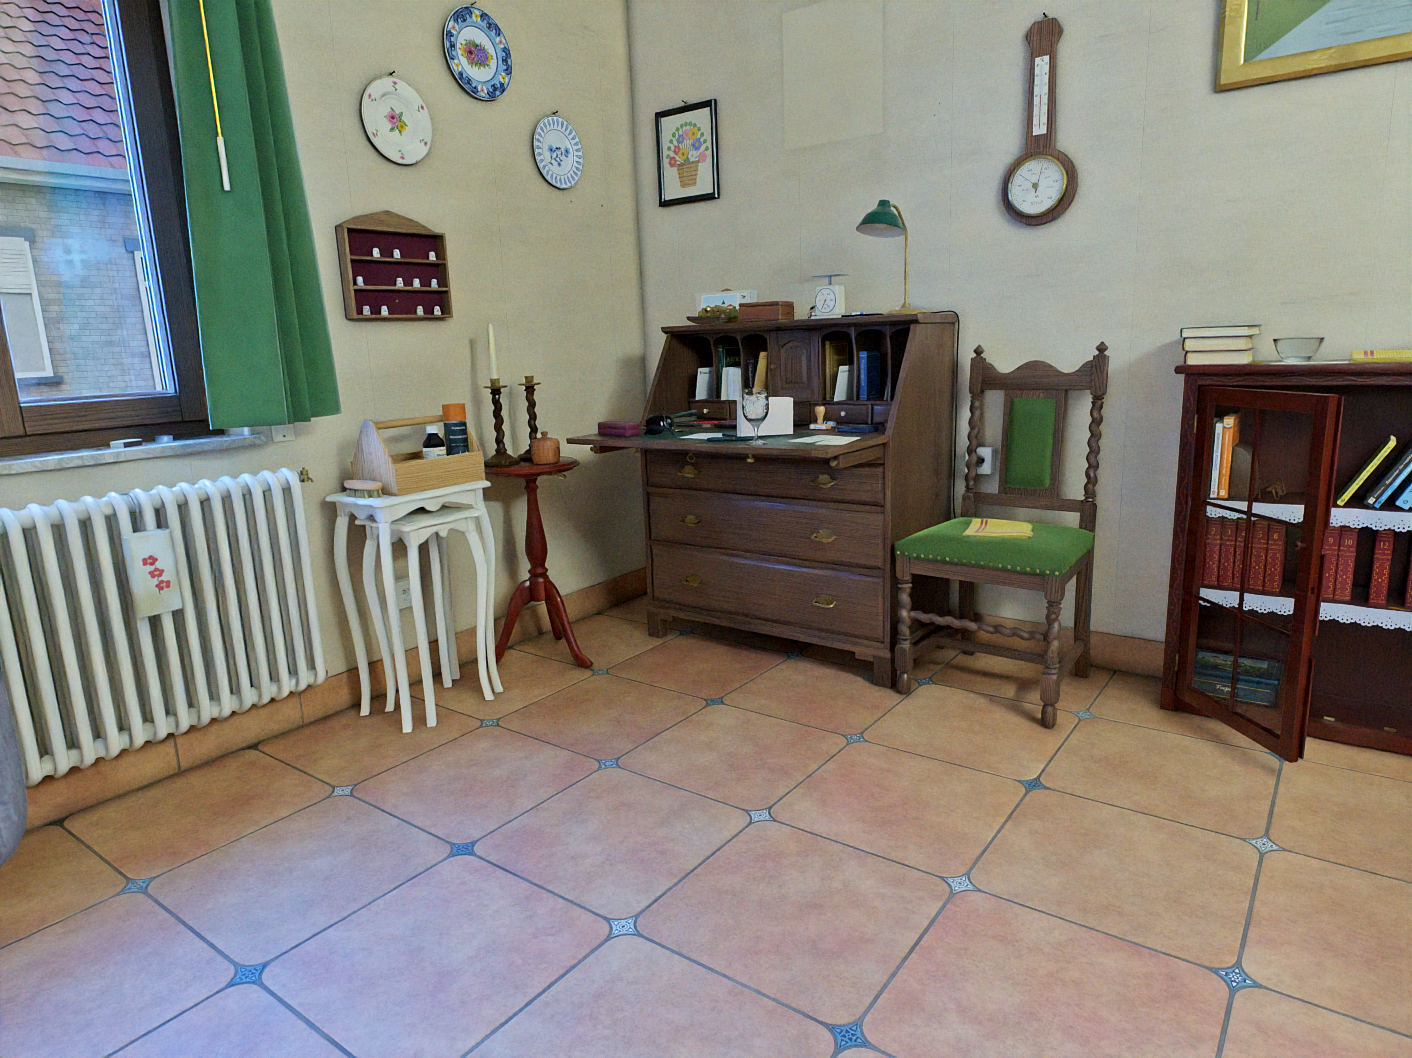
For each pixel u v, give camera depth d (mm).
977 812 1907
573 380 3218
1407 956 1429
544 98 2985
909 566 2452
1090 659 2690
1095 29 2372
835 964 1464
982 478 2792
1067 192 2470
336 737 2406
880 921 1566
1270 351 2275
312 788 2128
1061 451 2633
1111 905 1584
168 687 2098
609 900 1656
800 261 3029
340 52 2399
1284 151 2179
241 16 1955
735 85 3050
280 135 2066
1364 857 1694
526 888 1702
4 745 673
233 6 1904
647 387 3542
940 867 1717
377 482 2328
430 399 2734
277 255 2066
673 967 1472
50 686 1864
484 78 2775
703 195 3191
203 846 1893
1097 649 2672
